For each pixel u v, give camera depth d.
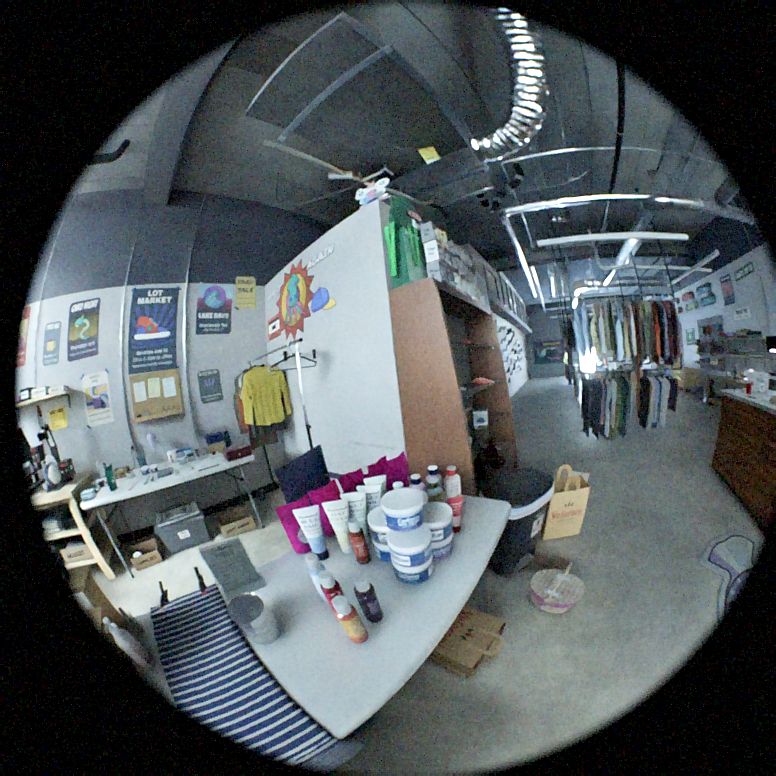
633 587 0.567
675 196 0.791
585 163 1.524
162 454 1.476
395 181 1.577
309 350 2.034
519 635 0.641
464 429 1.290
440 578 0.536
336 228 1.650
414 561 0.508
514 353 8.007
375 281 1.489
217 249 1.910
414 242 1.394
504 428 2.390
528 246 4.569
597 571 0.837
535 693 0.273
